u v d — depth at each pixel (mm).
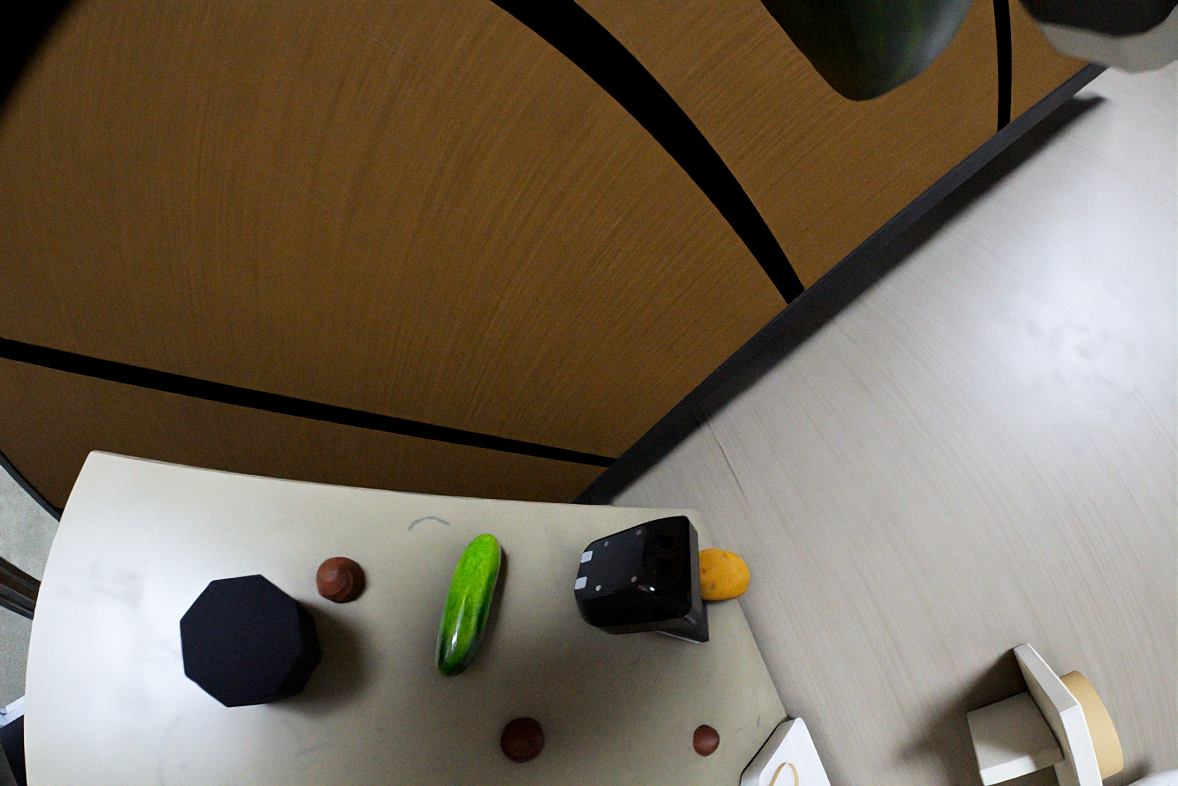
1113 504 140
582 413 354
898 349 311
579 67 97
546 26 73
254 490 107
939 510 264
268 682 58
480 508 228
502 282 193
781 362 418
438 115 92
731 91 124
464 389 258
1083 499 163
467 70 79
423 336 198
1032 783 120
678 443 528
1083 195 136
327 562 121
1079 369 170
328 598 116
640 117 130
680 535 239
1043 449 197
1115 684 100
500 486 418
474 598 162
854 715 275
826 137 158
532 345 251
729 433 462
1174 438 95
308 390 177
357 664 112
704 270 245
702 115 136
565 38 81
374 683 113
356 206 107
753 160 169
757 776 209
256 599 69
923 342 291
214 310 89
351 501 155
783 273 271
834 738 281
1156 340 104
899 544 288
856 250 264
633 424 409
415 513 186
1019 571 198
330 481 266
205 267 69
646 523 242
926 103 130
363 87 61
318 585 113
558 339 256
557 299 223
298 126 57
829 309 375
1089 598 143
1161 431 106
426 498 199
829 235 242
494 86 91
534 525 257
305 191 84
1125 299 125
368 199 108
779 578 376
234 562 84
